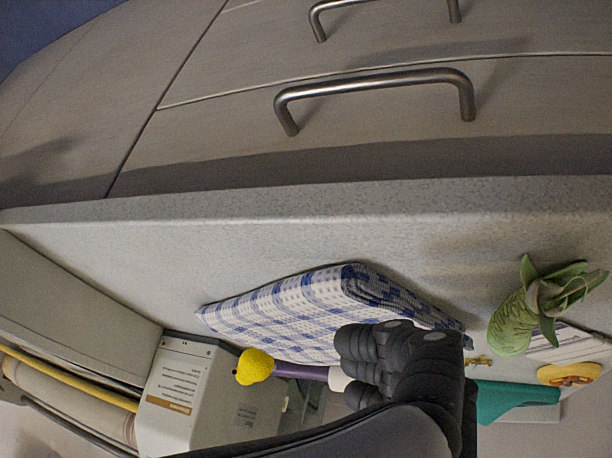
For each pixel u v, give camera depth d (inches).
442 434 2.95
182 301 16.59
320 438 2.83
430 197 7.41
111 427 25.92
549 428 21.47
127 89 18.76
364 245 8.63
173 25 21.90
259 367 17.91
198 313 15.40
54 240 13.83
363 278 9.16
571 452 19.85
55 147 18.78
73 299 17.78
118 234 11.48
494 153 8.54
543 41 9.89
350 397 8.05
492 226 6.88
